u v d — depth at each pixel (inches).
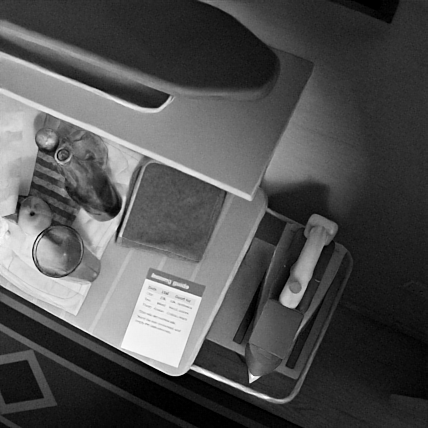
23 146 41.28
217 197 38.71
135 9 20.28
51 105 23.61
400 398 61.62
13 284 38.78
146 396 68.94
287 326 33.70
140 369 69.92
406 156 27.09
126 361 70.31
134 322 37.44
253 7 21.60
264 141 22.44
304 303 35.27
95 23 20.24
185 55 19.56
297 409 67.43
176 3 20.22
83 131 40.45
